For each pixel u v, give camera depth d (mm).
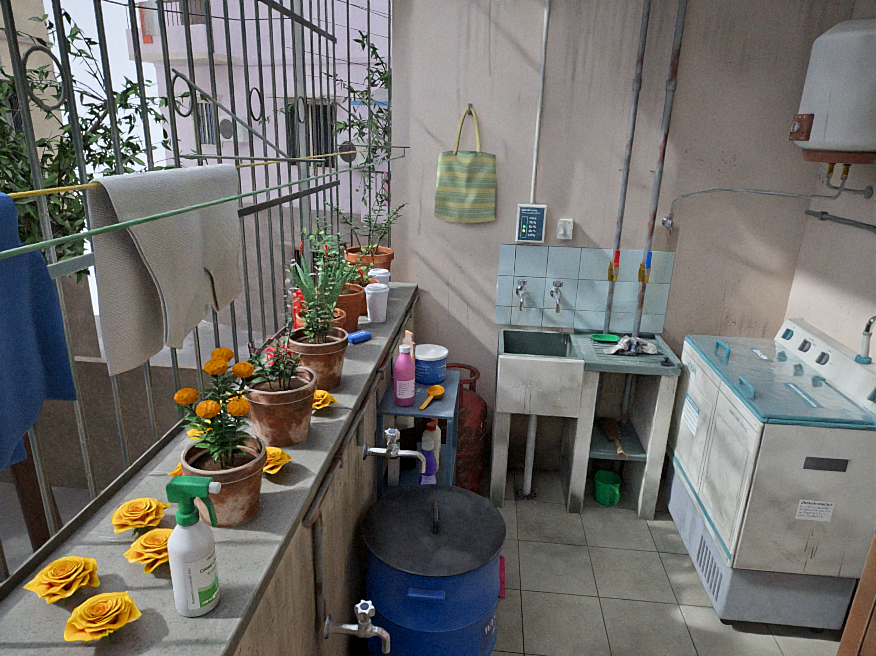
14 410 689
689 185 2638
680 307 2814
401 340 2535
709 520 2214
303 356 1610
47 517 1014
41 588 884
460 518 1797
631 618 2195
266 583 986
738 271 2736
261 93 1817
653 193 2611
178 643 845
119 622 834
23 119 913
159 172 1006
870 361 2027
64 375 762
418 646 1674
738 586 2073
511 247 2796
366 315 2363
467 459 2750
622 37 2480
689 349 2539
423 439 2085
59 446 7952
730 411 2087
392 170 2738
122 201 884
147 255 968
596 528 2693
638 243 2738
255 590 947
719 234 2692
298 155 2191
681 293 2792
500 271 2837
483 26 2515
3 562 915
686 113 2548
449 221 2788
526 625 2149
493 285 2865
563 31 2493
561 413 2608
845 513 1930
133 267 978
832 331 2393
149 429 7735
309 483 1235
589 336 2849
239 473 1046
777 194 2396
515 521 2724
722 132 2558
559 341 2898
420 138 2682
